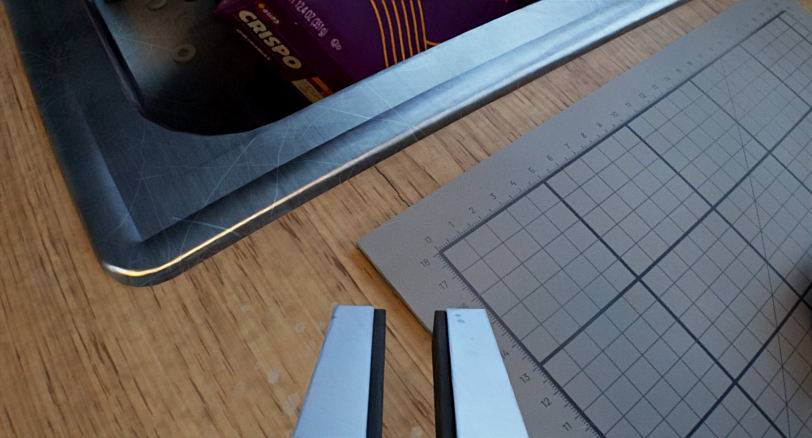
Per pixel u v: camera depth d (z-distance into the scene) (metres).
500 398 0.082
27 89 0.229
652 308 0.198
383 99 0.237
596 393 0.181
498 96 0.245
